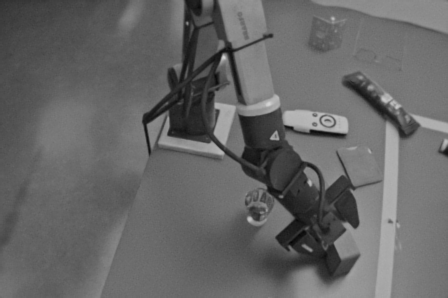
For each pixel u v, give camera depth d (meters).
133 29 2.300
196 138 0.917
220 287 0.789
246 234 0.839
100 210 1.770
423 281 0.798
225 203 0.869
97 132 1.957
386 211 0.868
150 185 0.886
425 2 1.097
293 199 0.679
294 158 0.636
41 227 1.728
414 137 0.961
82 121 1.987
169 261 0.810
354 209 0.760
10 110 2.021
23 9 2.413
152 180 0.891
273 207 0.867
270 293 0.785
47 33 2.294
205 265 0.808
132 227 0.841
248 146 0.653
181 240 0.830
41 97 2.060
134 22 2.330
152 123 1.985
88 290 1.610
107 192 1.810
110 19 2.345
